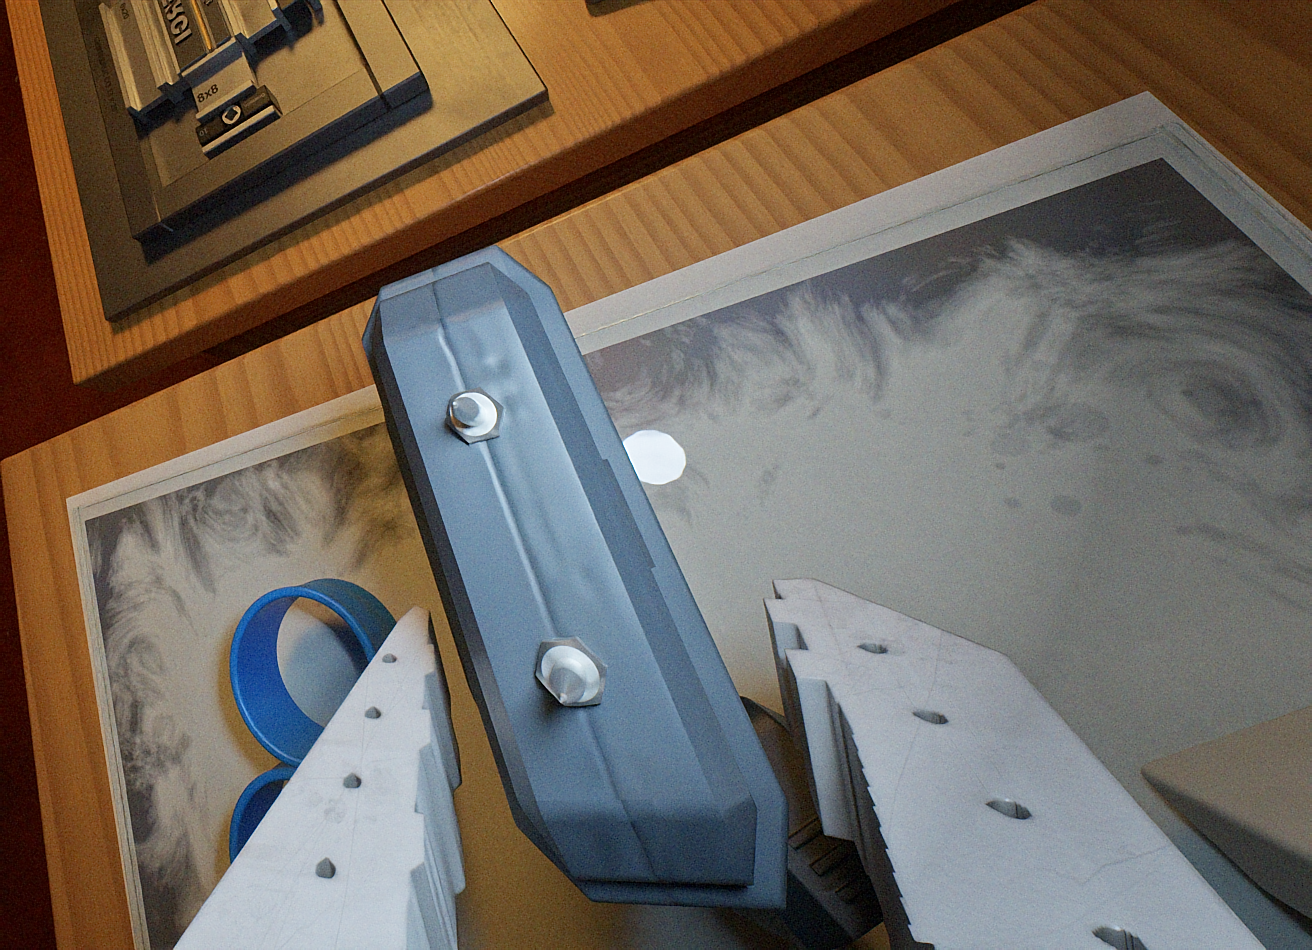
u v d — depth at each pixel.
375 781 0.068
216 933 0.057
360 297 0.497
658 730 0.053
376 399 0.204
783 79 0.275
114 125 0.409
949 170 0.147
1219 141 0.128
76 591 0.247
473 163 0.306
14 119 1.826
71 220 0.445
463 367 0.068
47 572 0.257
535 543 0.061
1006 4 0.342
